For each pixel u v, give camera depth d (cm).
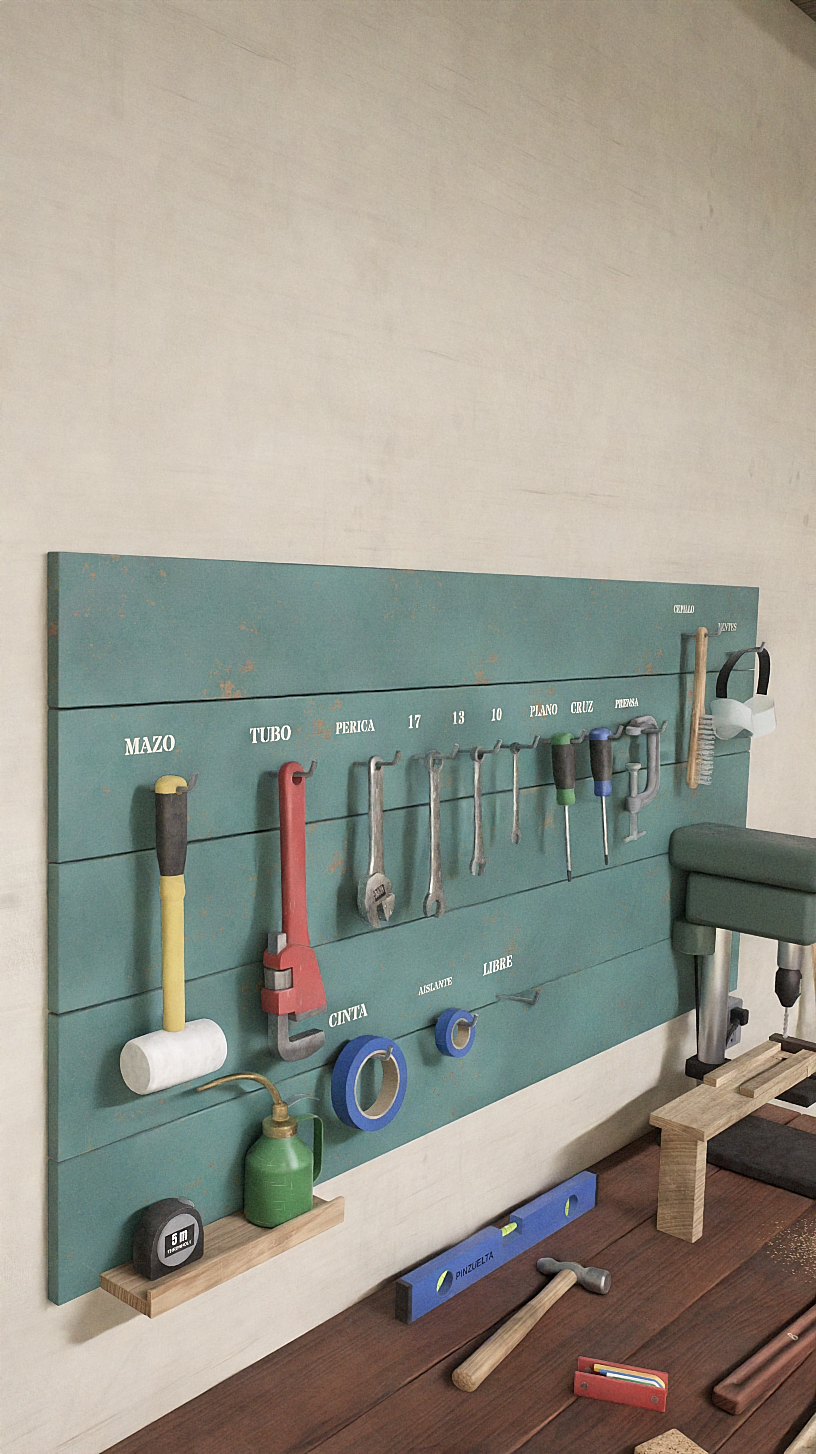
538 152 176.0
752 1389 148.2
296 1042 143.8
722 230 216.6
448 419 166.5
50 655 123.2
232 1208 146.3
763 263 228.8
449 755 159.4
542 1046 192.4
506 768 179.2
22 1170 126.9
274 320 142.3
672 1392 150.3
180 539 135.0
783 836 211.4
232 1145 145.4
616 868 204.2
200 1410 144.7
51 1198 128.6
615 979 207.1
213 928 140.4
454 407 167.2
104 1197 132.2
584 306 187.6
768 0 221.7
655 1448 135.9
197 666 135.4
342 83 147.0
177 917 130.1
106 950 129.7
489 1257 175.2
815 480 253.4
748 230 223.5
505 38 168.5
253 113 137.4
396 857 162.8
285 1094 151.2
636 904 210.1
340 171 147.9
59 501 123.5
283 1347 157.2
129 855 130.8
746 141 220.2
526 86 172.7
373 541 157.7
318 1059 155.1
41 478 121.8
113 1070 131.7
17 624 121.2
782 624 247.8
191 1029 131.9
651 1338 162.0
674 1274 176.8
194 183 132.3
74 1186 129.2
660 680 209.6
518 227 174.1
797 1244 186.0
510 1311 166.7
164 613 131.5
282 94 140.3
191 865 137.2
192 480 135.5
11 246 117.3
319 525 150.4
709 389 218.0
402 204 156.3
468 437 169.9
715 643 223.0
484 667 173.3
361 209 151.1
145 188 127.8
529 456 180.6
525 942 186.6
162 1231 131.3
